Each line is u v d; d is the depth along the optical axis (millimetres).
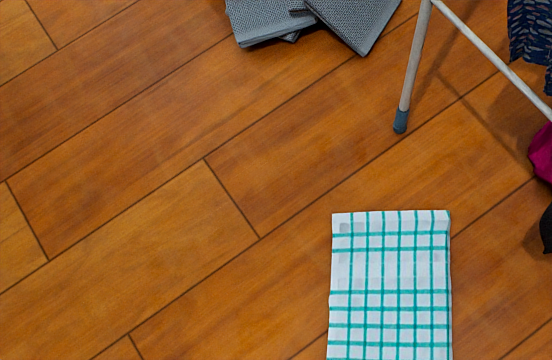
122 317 741
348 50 847
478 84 809
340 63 841
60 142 837
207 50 869
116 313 743
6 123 856
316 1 777
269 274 743
